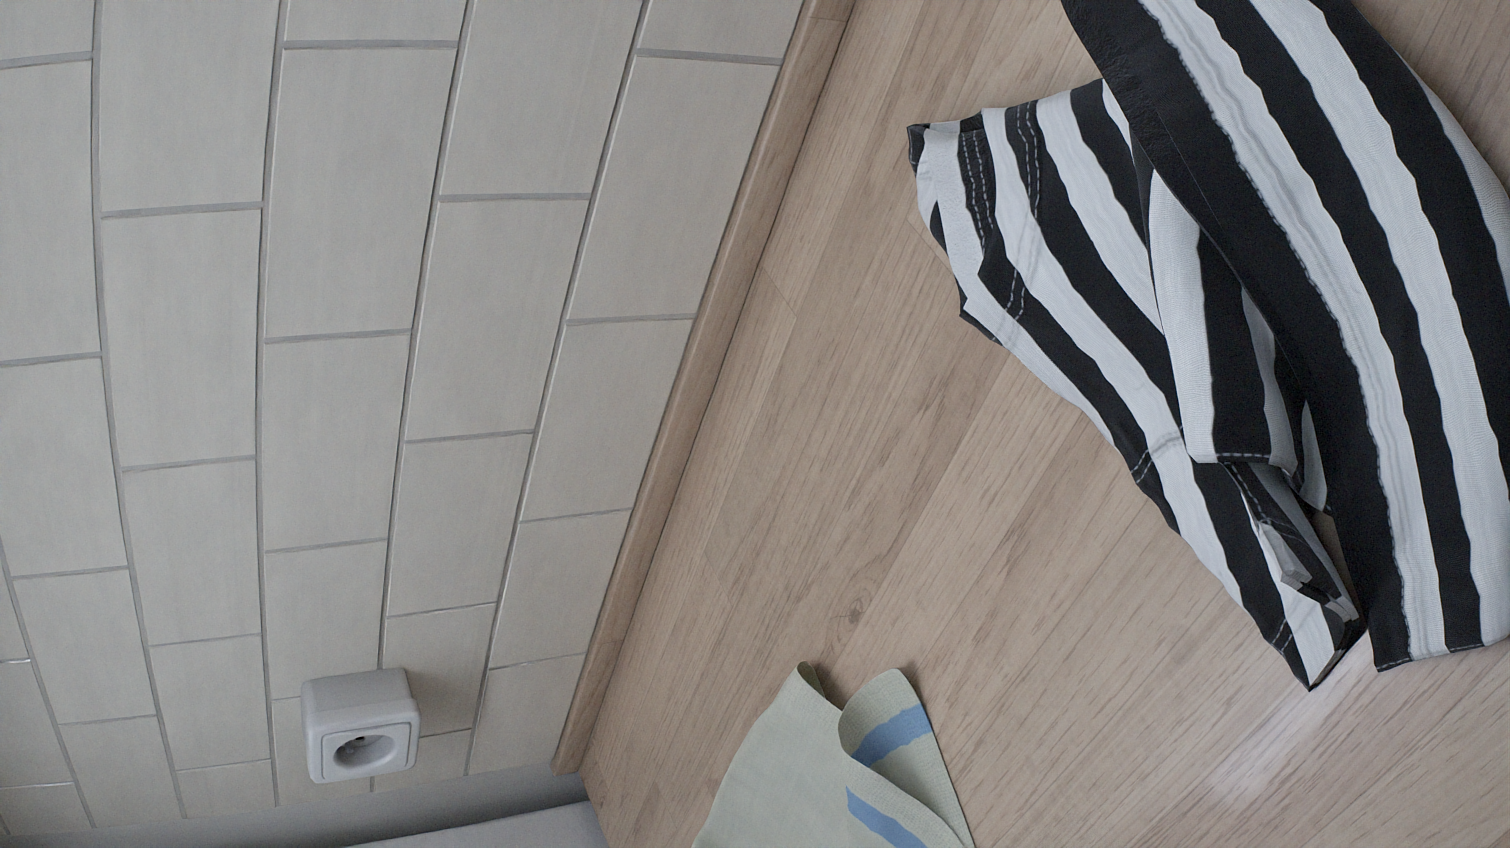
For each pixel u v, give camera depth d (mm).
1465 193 244
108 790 684
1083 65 386
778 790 605
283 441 547
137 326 462
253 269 471
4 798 642
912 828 501
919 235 478
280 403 530
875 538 524
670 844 763
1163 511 368
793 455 581
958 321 461
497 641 744
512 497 650
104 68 374
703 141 529
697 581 688
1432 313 257
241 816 789
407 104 449
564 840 882
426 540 645
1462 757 272
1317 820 320
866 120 502
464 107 463
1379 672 300
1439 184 249
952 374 467
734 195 560
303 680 688
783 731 581
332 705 681
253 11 389
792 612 594
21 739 610
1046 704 432
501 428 607
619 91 491
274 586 617
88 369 464
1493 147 253
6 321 424
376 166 464
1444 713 279
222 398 511
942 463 478
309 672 685
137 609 582
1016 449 437
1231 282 303
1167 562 374
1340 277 286
